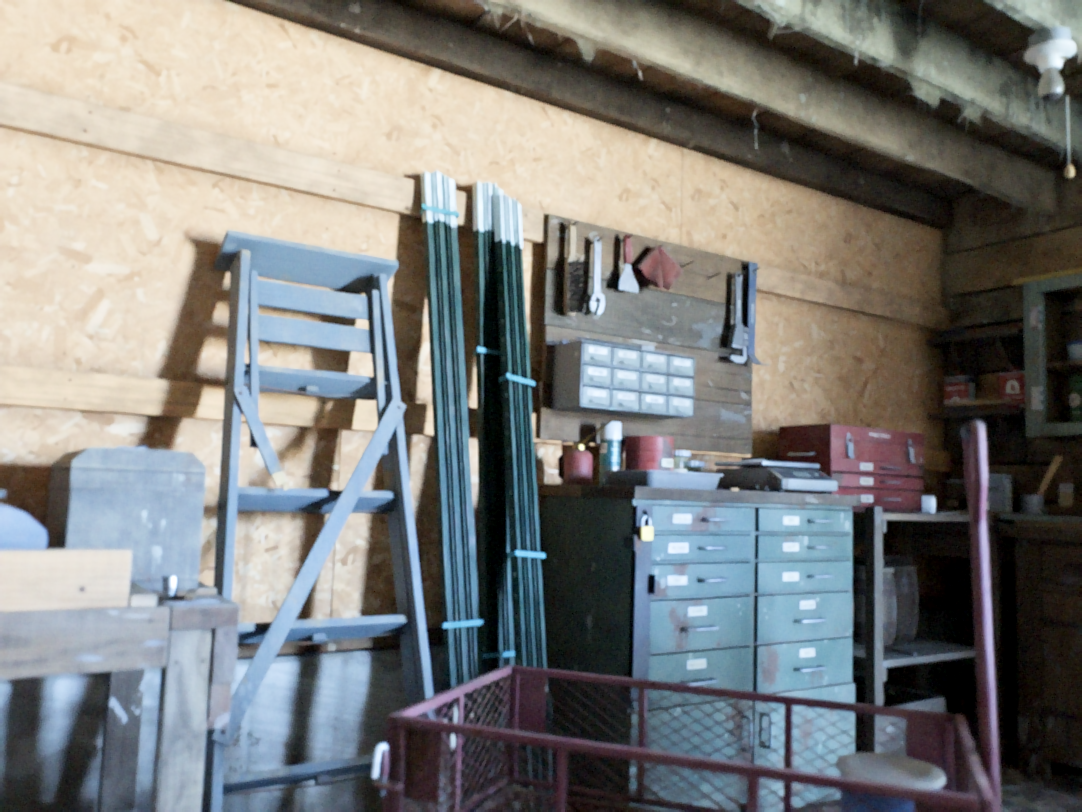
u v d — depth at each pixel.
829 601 2.736
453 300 2.523
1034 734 3.065
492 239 2.656
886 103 3.048
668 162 3.169
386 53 2.585
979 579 1.337
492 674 1.754
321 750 2.308
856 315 3.698
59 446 2.062
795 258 3.510
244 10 2.364
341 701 2.344
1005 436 3.612
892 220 3.875
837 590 2.778
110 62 2.174
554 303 2.786
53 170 2.091
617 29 2.397
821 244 3.603
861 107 2.970
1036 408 3.401
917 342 3.920
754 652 2.570
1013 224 3.798
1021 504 3.542
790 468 2.984
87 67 2.145
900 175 3.809
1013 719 3.626
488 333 2.575
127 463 1.571
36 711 1.965
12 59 2.058
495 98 2.783
